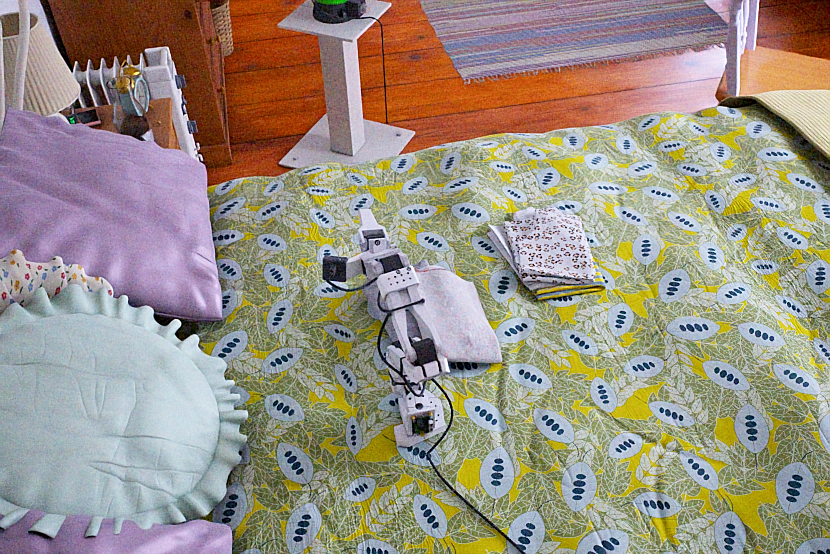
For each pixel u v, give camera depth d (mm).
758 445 1263
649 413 1317
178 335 1479
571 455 1248
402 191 1761
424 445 1263
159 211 1476
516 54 3666
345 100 2938
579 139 1923
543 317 1461
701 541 1158
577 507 1187
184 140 2622
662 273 1533
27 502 1044
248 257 1618
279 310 1487
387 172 1841
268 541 1166
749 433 1280
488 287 1500
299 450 1267
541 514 1183
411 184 1791
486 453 1256
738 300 1474
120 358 1206
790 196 1707
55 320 1238
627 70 3554
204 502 1176
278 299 1508
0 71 1589
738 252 1593
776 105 1966
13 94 1802
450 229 1639
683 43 3707
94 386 1143
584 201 1702
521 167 1809
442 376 1362
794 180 1748
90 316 1288
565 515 1179
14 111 1593
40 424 1086
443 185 1765
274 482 1233
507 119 3293
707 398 1333
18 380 1117
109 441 1119
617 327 1446
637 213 1677
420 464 1239
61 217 1376
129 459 1128
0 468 1051
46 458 1070
